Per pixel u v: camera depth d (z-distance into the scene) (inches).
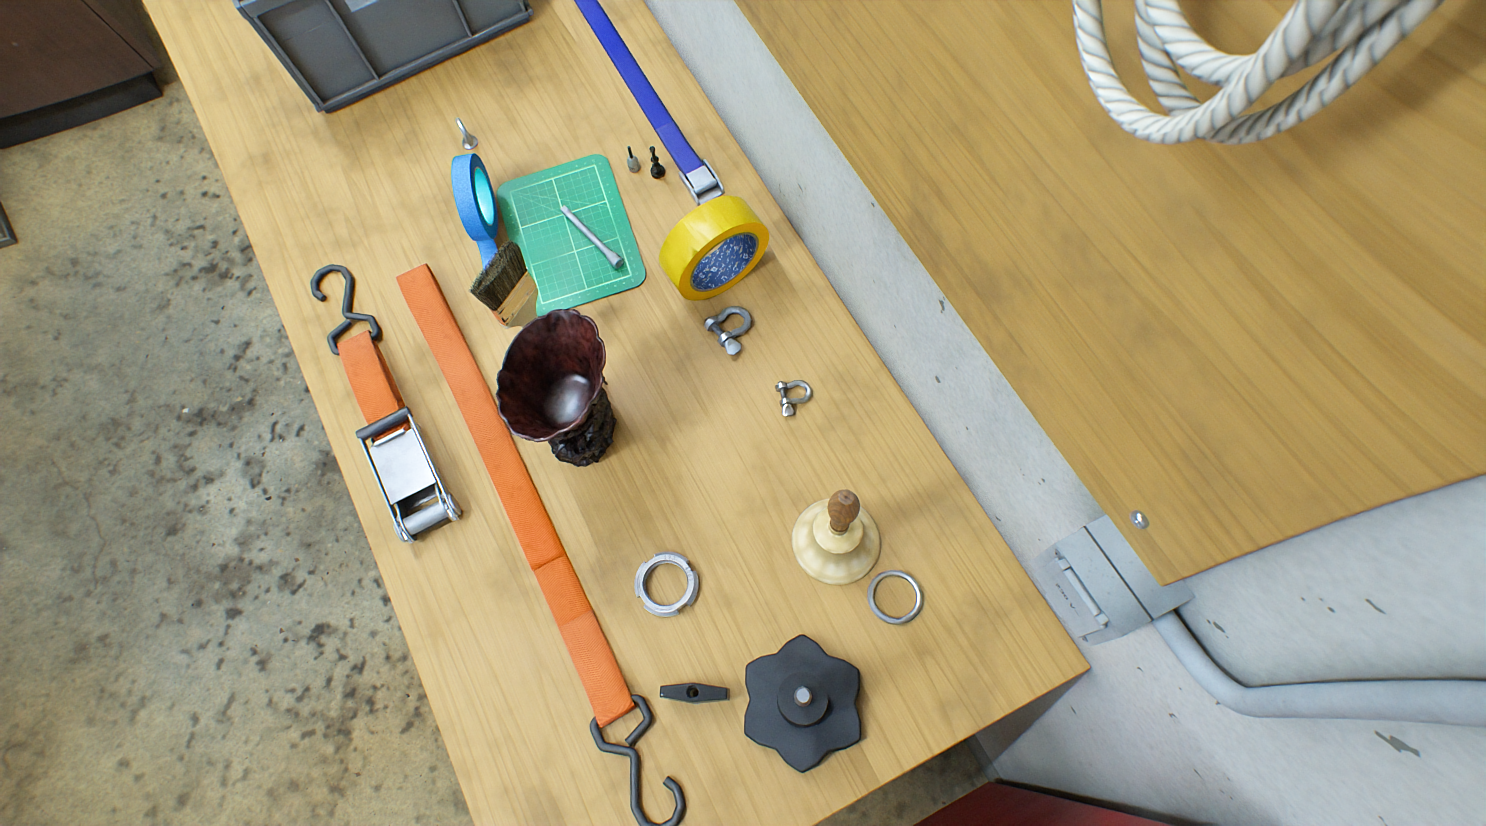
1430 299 11.53
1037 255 19.18
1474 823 17.48
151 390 75.91
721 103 38.46
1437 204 10.92
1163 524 19.94
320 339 37.54
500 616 32.77
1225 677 21.49
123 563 70.75
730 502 33.47
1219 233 13.95
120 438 74.58
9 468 74.44
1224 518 17.66
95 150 85.11
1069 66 15.27
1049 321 20.10
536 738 31.18
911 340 30.72
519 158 39.86
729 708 30.93
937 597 31.59
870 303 32.86
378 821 62.42
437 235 38.83
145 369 76.66
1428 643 15.56
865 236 29.92
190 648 67.90
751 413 34.64
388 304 37.84
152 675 67.47
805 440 34.05
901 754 29.94
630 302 36.84
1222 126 10.76
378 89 41.75
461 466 34.98
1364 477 13.87
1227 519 17.58
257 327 77.16
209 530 71.06
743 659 31.45
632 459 34.43
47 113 84.24
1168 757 28.16
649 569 32.55
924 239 24.20
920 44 19.45
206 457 73.30
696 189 37.79
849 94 24.17
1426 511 14.03
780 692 27.88
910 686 30.65
